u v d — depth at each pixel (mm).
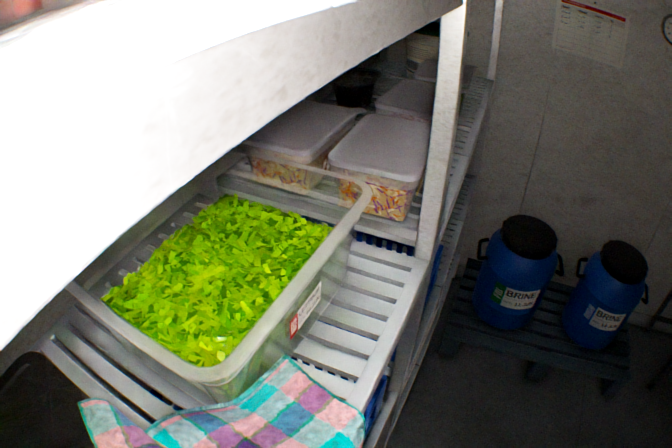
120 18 57
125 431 311
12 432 283
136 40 62
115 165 69
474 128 1006
